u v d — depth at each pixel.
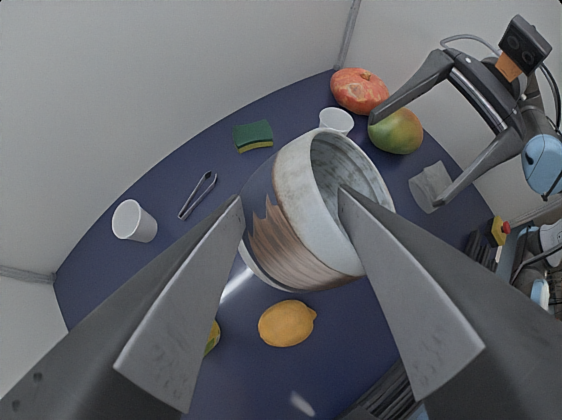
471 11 0.119
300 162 0.079
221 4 0.204
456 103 0.343
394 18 0.296
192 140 0.441
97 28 0.103
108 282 0.315
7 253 0.129
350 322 0.314
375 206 0.059
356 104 0.428
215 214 0.070
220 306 0.320
